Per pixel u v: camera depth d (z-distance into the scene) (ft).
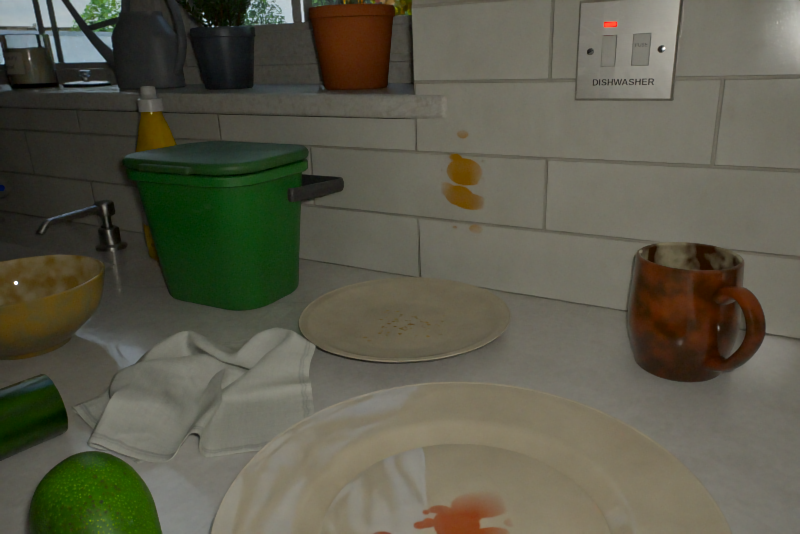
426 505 1.231
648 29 1.831
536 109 2.086
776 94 1.747
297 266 2.404
